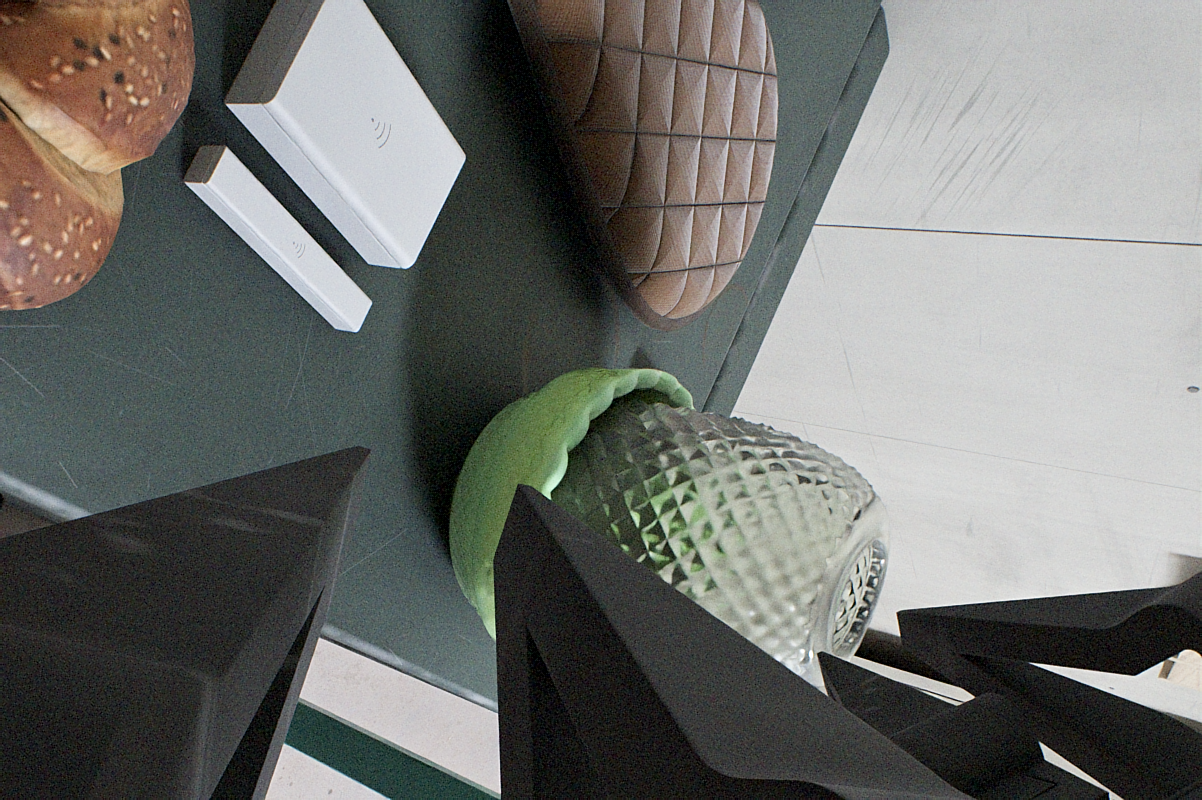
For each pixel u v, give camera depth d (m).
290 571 0.063
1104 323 0.677
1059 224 0.605
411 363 0.310
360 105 0.239
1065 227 0.605
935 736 0.152
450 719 1.473
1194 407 0.727
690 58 0.331
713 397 0.490
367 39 0.235
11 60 0.166
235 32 0.227
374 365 0.297
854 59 0.491
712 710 0.061
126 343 0.231
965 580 1.303
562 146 0.312
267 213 0.238
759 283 0.492
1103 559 1.055
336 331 0.281
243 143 0.238
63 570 0.054
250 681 0.058
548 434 0.298
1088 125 0.526
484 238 0.318
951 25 0.501
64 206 0.178
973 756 0.149
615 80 0.303
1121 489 0.891
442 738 1.473
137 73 0.180
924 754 0.150
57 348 0.218
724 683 0.065
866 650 1.942
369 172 0.248
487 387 0.344
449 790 0.714
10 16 0.166
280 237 0.243
